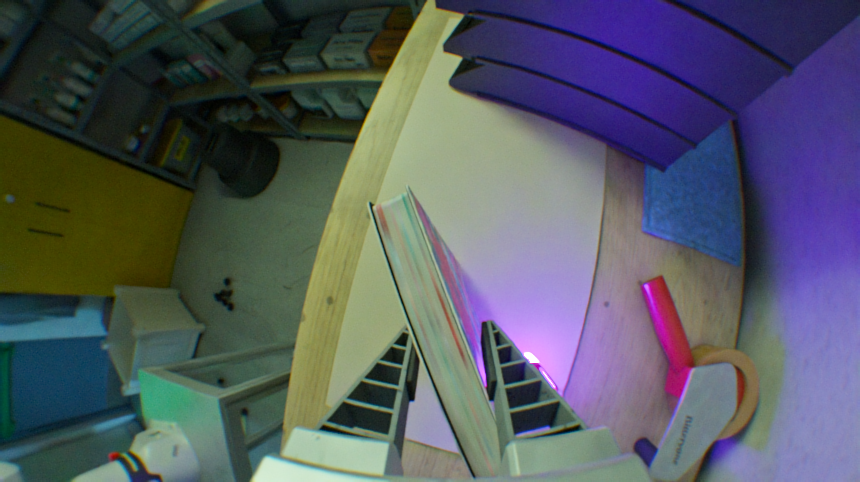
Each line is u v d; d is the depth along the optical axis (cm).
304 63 83.8
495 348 8.8
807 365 13.1
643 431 23.5
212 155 107.9
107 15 49.3
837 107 11.4
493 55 25.6
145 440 29.3
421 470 26.5
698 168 27.6
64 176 65.0
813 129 14.8
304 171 142.0
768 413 15.7
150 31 59.9
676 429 18.5
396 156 33.7
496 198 30.9
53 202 61.8
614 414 24.7
